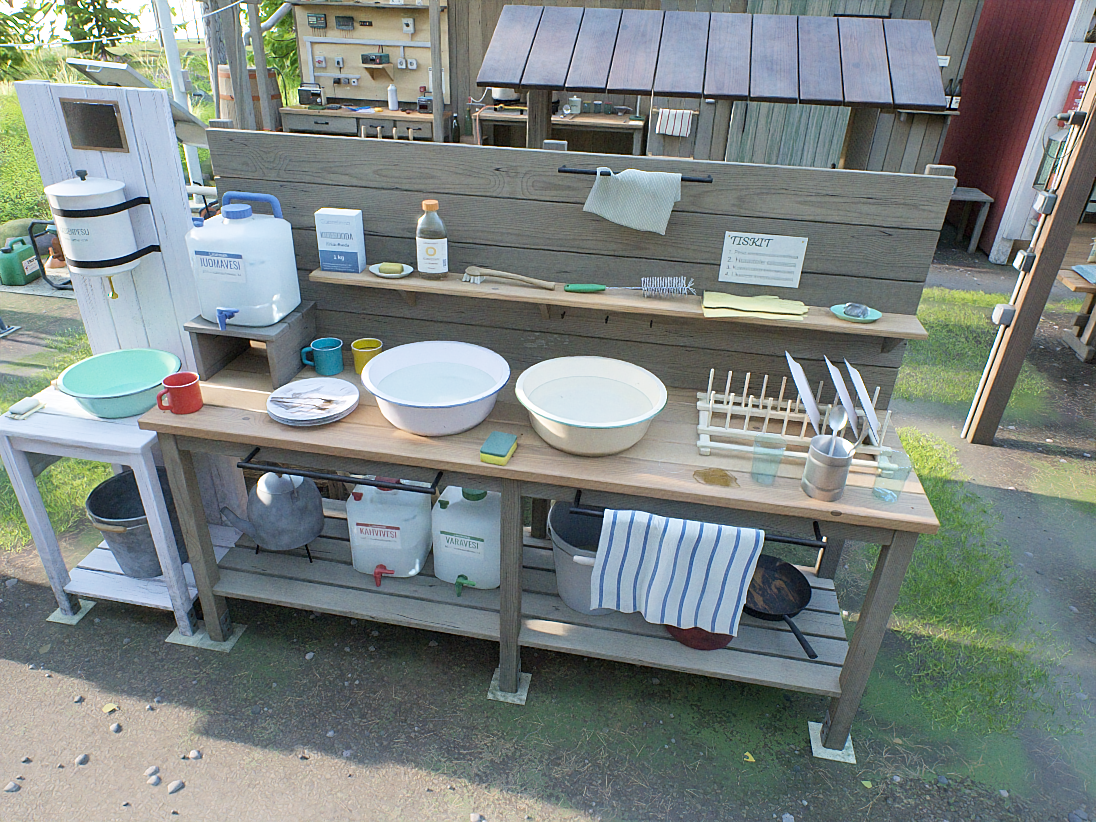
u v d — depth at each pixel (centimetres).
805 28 209.4
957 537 280.8
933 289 530.0
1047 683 220.7
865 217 177.5
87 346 403.9
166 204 201.2
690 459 175.7
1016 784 191.5
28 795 180.8
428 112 663.4
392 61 675.0
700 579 167.4
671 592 171.4
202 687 210.1
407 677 215.4
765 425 178.8
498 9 642.2
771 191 178.6
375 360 190.1
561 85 201.3
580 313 202.8
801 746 199.4
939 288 531.9
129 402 199.5
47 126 196.7
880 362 193.9
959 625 240.5
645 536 165.7
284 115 671.4
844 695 188.2
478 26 651.6
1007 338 317.2
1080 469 325.7
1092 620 244.0
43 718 199.7
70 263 195.6
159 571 230.8
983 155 631.6
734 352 200.2
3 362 383.8
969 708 211.9
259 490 215.2
